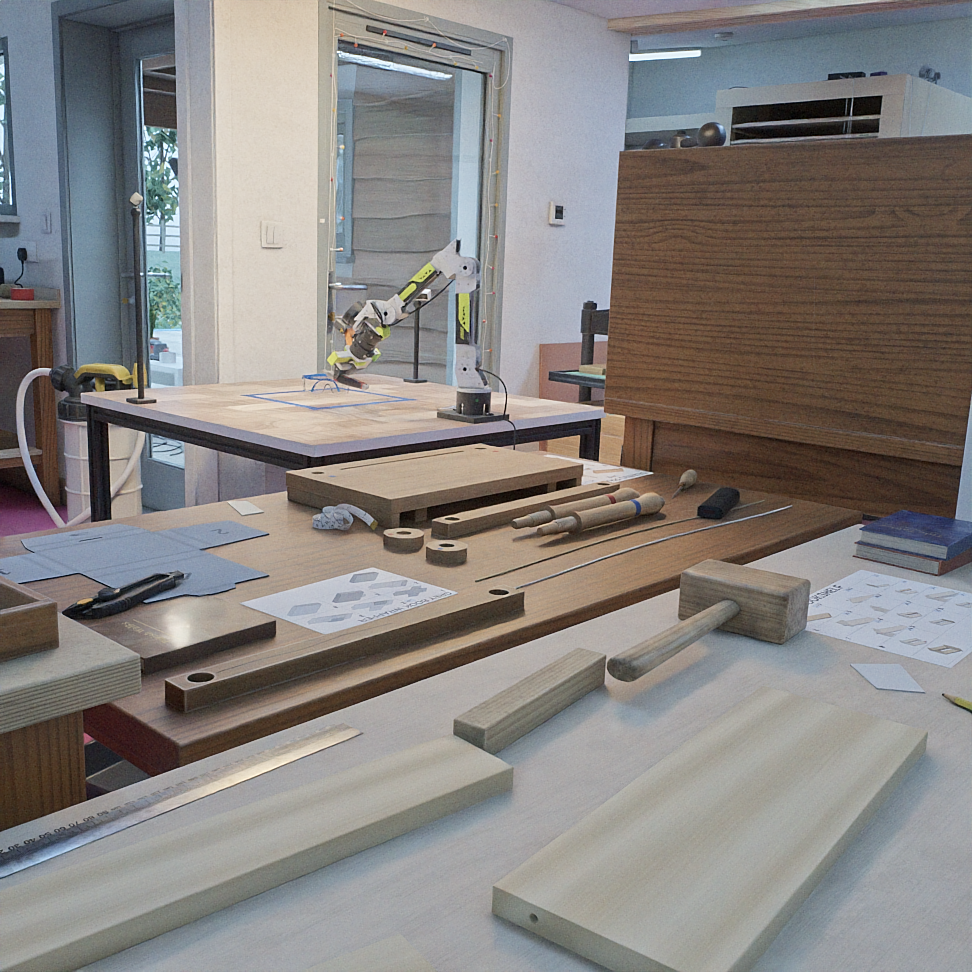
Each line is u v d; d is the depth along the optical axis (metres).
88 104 4.370
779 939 0.608
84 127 4.374
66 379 3.682
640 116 9.537
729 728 0.842
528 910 0.605
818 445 1.826
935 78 6.617
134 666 0.755
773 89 6.727
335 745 0.828
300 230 3.717
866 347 1.711
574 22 4.576
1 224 4.842
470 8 4.123
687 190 1.894
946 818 0.751
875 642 1.104
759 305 1.828
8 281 4.869
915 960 0.593
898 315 1.669
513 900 0.610
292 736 0.840
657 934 0.579
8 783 0.732
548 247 4.703
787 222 1.774
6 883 0.634
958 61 7.680
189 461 3.725
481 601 1.127
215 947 0.582
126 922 0.574
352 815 0.690
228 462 3.645
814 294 1.758
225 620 1.052
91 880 0.609
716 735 0.828
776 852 0.665
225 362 3.568
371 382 3.612
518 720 0.844
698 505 1.716
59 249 4.500
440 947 0.589
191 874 0.618
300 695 0.919
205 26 3.351
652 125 8.519
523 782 0.780
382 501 1.494
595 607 1.202
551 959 0.583
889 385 1.693
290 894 0.633
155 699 0.900
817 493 1.839
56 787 0.759
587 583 1.273
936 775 0.815
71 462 3.646
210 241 3.486
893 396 1.691
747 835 0.683
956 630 1.151
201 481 3.711
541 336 4.772
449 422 2.787
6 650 0.733
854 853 0.701
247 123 3.491
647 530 1.540
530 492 1.766
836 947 0.602
